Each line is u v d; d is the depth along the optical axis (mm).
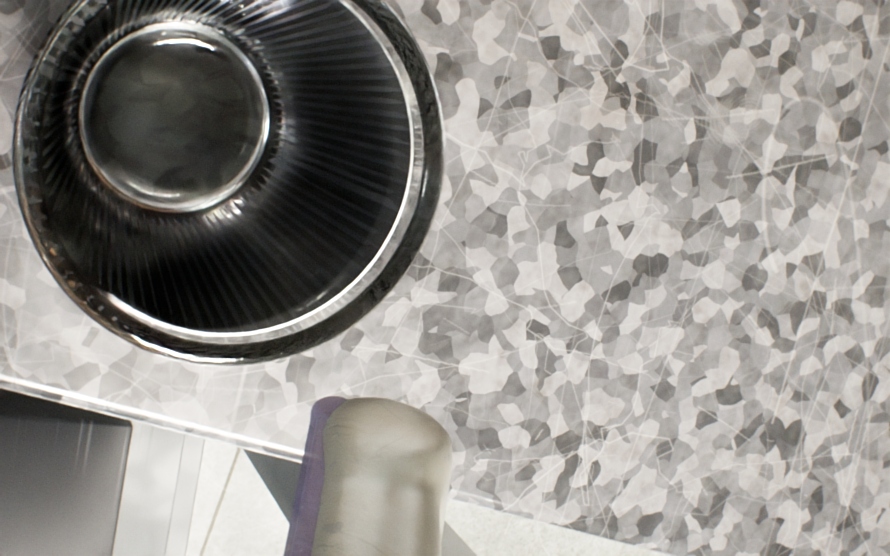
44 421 779
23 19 190
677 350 244
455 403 229
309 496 106
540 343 233
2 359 199
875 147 251
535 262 229
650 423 245
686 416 247
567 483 241
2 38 190
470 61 217
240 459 1169
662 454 247
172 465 919
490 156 222
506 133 222
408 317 222
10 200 195
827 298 254
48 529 793
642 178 233
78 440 789
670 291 240
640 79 229
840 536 267
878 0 244
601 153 229
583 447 240
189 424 212
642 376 242
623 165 231
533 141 224
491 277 226
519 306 230
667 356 243
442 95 216
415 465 110
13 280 197
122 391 207
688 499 251
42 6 191
